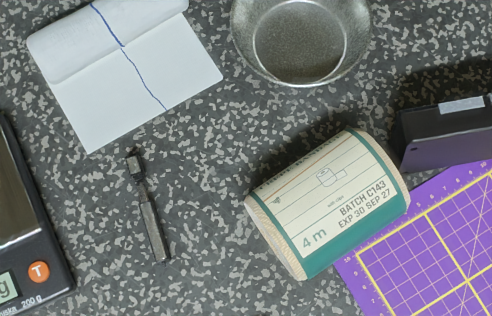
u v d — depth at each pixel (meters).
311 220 0.435
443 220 0.493
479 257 0.487
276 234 0.435
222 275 0.490
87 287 0.490
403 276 0.486
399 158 0.472
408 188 0.500
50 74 0.492
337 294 0.486
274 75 0.516
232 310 0.485
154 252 0.479
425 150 0.452
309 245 0.437
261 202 0.444
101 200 0.502
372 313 0.481
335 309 0.484
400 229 0.492
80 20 0.493
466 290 0.483
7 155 0.489
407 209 0.495
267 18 0.525
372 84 0.516
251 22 0.516
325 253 0.443
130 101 0.515
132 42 0.525
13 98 0.518
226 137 0.510
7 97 0.519
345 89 0.515
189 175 0.505
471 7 0.527
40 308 0.488
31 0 0.534
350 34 0.513
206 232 0.496
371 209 0.442
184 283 0.490
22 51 0.526
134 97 0.516
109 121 0.512
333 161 0.446
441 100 0.513
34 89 0.519
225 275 0.490
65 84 0.519
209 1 0.531
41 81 0.521
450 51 0.520
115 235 0.497
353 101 0.513
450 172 0.500
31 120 0.515
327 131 0.509
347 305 0.485
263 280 0.489
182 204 0.501
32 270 0.473
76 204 0.502
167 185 0.503
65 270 0.477
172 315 0.485
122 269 0.492
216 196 0.501
